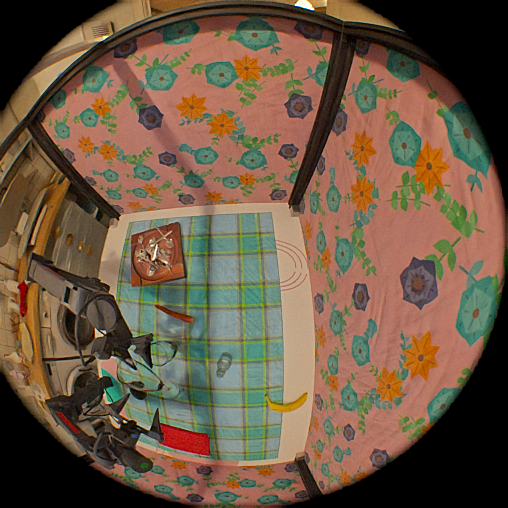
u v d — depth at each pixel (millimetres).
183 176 566
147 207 728
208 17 88
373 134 196
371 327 234
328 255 455
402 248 178
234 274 622
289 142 437
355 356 260
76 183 433
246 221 709
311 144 409
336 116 294
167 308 564
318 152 421
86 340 776
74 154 343
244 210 732
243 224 703
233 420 380
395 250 195
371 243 262
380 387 142
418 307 128
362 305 279
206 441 311
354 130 248
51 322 513
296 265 626
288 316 552
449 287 75
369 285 263
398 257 187
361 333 263
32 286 425
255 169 552
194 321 555
